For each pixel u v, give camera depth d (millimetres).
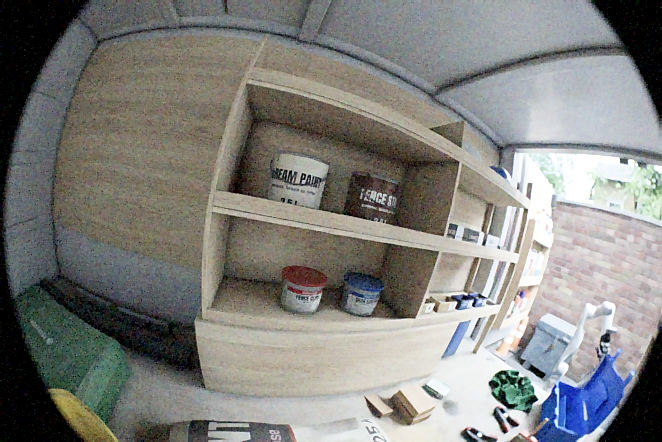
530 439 205
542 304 1722
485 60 466
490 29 318
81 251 442
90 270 473
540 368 1167
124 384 261
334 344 543
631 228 607
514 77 440
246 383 482
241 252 709
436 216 657
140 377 333
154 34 387
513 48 337
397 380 683
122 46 318
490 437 324
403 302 725
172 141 554
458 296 932
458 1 273
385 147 691
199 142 591
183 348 502
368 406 559
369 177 597
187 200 614
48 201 270
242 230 698
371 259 880
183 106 539
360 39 590
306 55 638
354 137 665
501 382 606
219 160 388
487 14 268
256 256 730
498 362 816
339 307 710
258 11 450
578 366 857
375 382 642
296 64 636
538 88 430
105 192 471
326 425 364
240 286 666
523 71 385
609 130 270
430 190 703
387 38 550
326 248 808
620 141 241
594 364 640
